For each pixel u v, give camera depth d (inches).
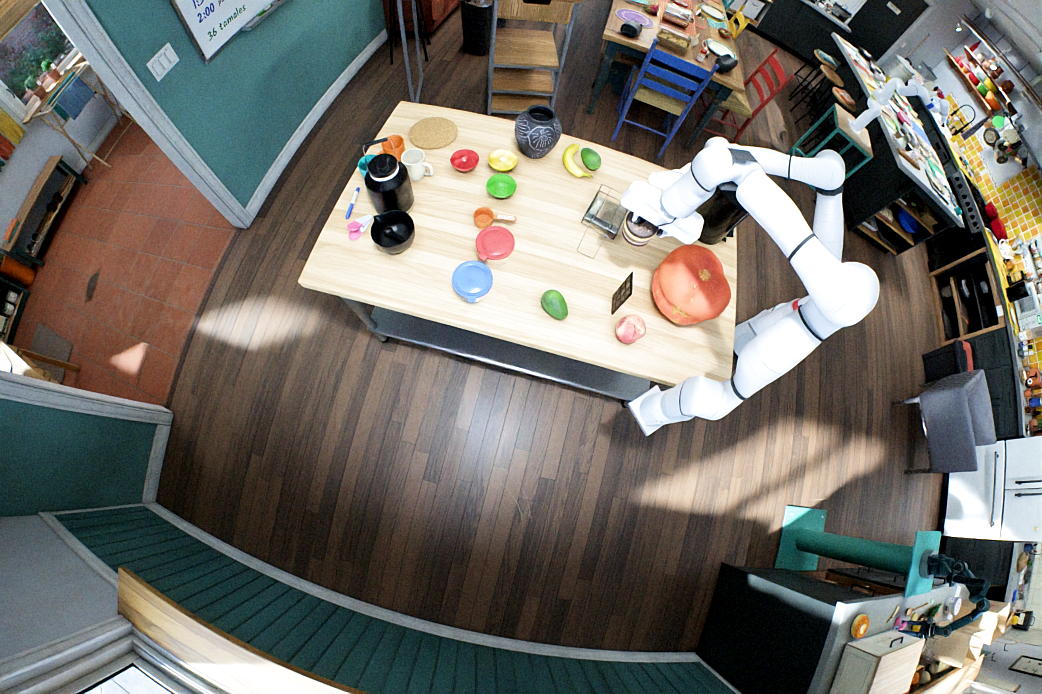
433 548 66.83
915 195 86.35
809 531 73.48
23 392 24.33
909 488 85.26
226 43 43.07
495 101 90.86
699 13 80.12
